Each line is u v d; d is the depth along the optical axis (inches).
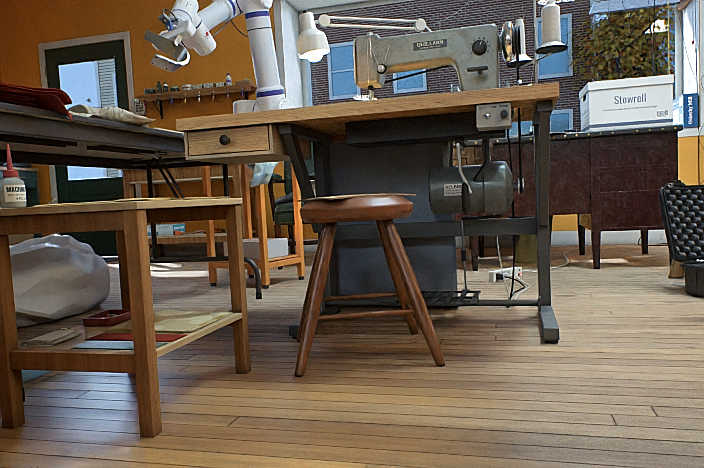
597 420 45.89
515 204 131.81
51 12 227.35
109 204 46.07
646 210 124.63
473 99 67.50
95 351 48.71
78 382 63.31
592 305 89.93
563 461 39.32
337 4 214.21
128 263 46.23
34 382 64.22
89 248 111.47
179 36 97.39
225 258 112.47
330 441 44.42
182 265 182.74
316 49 79.20
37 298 94.33
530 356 64.22
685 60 183.89
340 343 74.26
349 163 93.90
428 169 90.62
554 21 78.53
